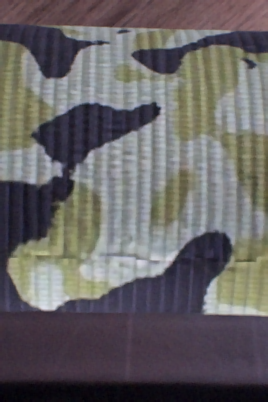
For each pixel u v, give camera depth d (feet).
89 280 0.417
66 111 0.419
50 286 0.418
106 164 0.412
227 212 0.413
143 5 0.563
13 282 0.417
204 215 0.412
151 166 0.413
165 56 0.443
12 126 0.415
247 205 0.413
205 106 0.423
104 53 0.443
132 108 0.421
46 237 0.411
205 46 0.452
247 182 0.413
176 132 0.417
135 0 0.562
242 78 0.433
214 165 0.414
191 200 0.412
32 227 0.410
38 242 0.411
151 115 0.420
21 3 0.561
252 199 0.413
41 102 0.420
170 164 0.413
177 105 0.423
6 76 0.428
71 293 0.420
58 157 0.412
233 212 0.413
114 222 0.411
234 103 0.425
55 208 0.410
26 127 0.415
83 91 0.425
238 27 0.568
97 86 0.427
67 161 0.412
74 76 0.430
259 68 0.439
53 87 0.425
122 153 0.413
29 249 0.412
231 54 0.446
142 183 0.411
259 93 0.428
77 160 0.412
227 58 0.443
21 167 0.410
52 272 0.415
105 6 0.562
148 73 0.433
